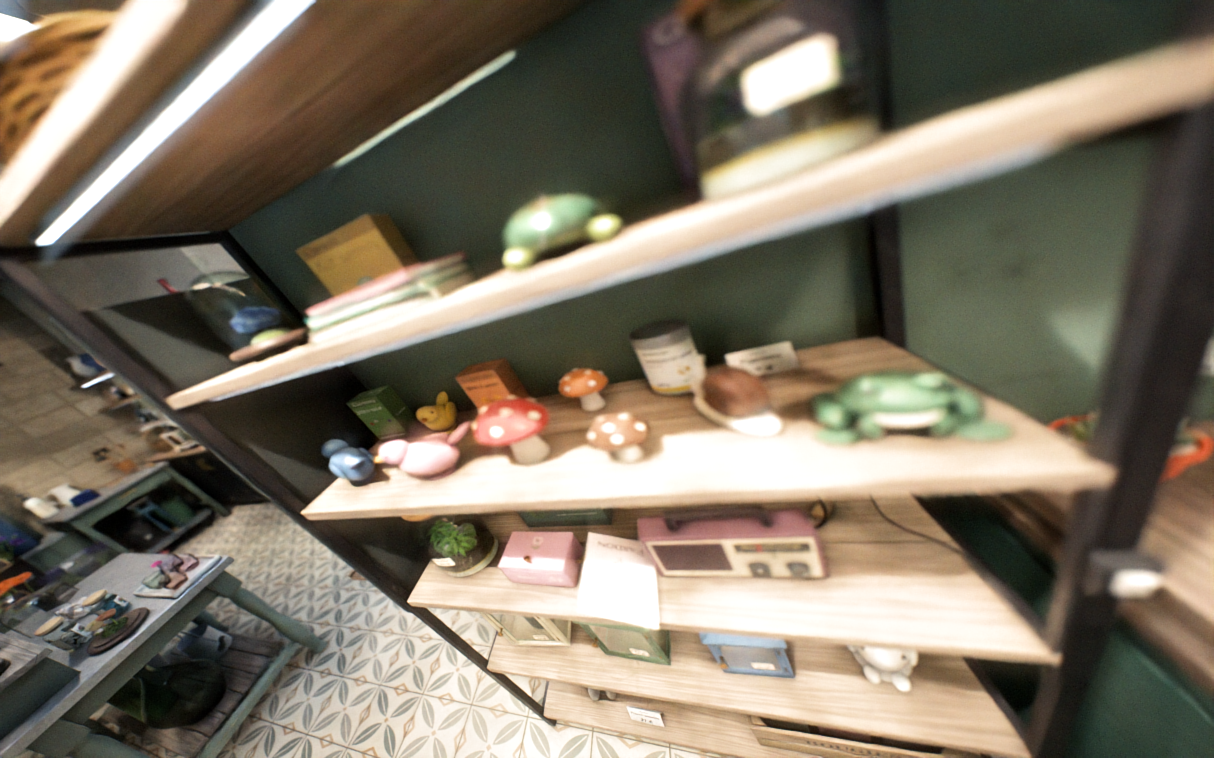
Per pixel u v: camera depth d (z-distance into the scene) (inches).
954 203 18.13
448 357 31.74
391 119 20.59
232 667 61.86
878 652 24.45
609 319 26.10
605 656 34.43
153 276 97.37
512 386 27.25
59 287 109.76
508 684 39.31
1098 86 6.94
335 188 25.38
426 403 35.80
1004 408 14.10
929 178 8.25
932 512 24.25
